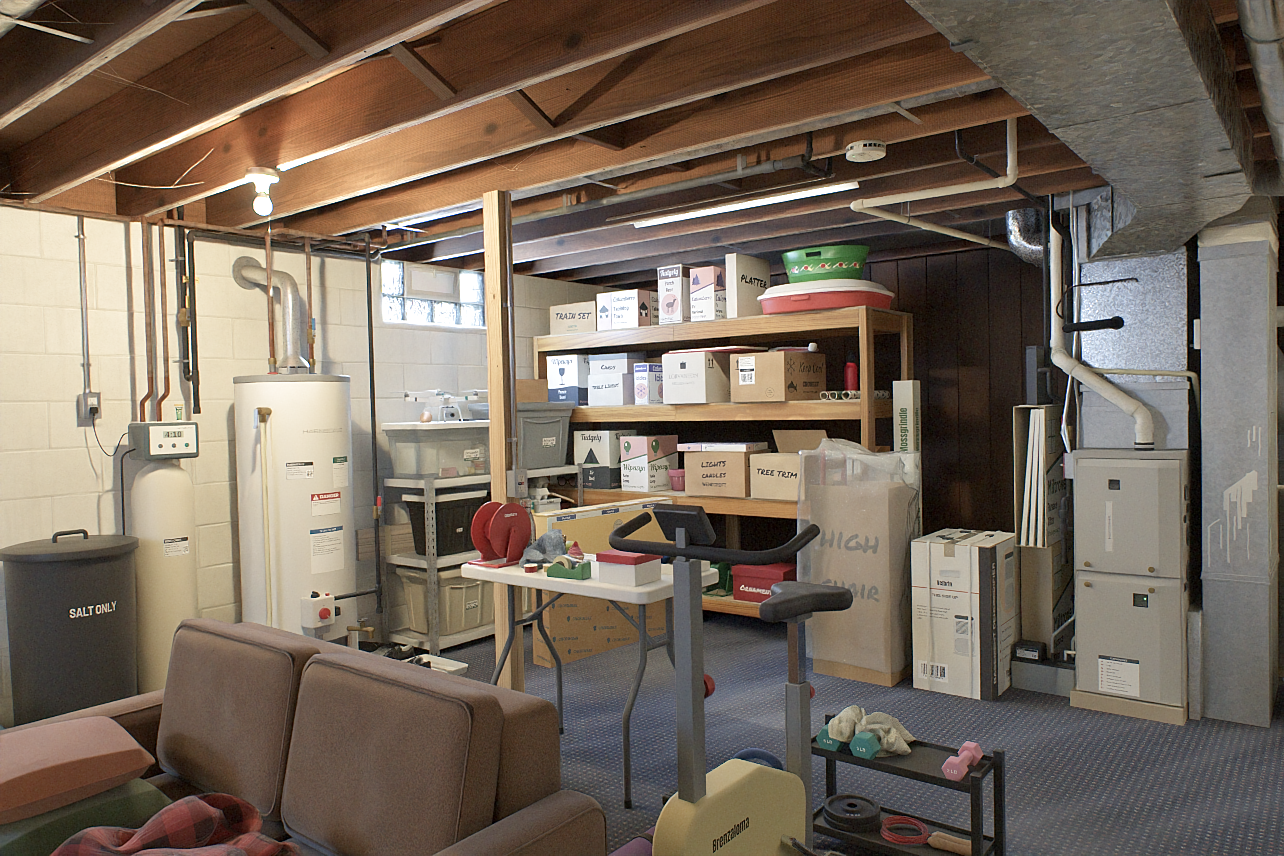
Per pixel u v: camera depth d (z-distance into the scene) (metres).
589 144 3.325
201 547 4.209
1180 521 3.508
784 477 4.733
